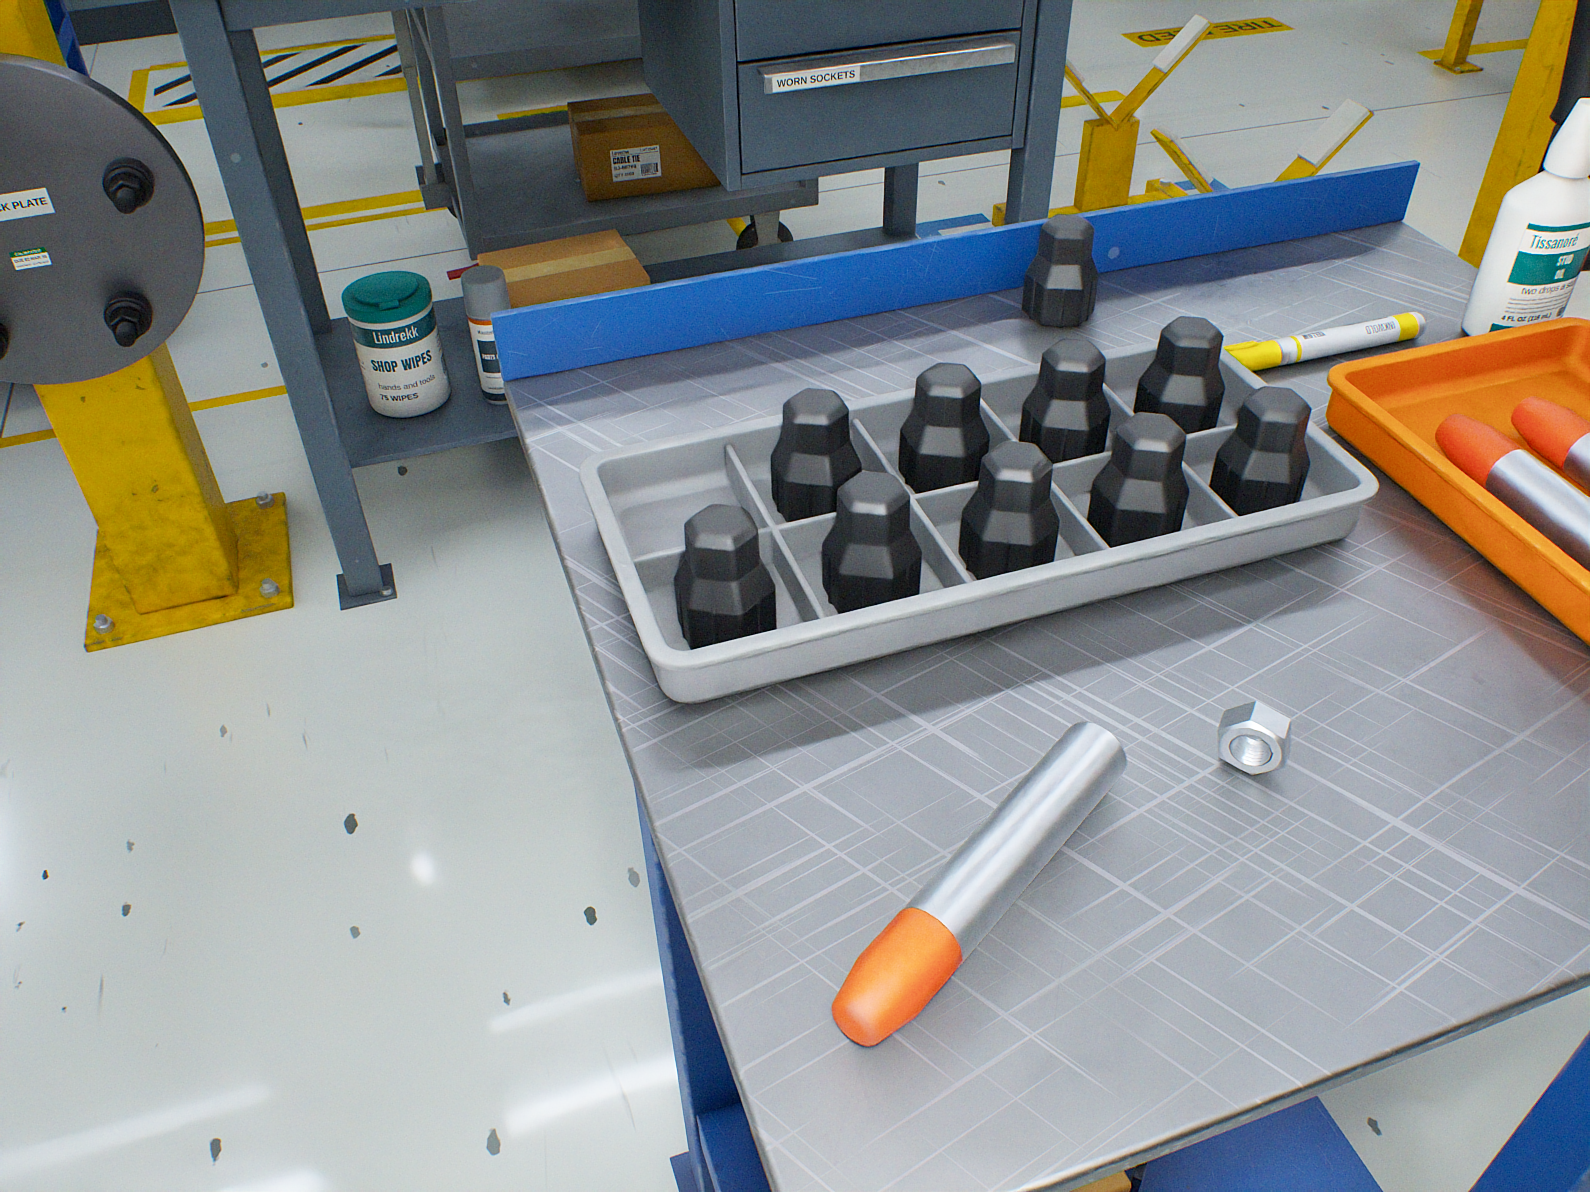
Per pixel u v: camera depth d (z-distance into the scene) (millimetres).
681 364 710
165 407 1716
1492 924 427
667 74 1916
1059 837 436
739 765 486
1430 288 771
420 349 1900
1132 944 424
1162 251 793
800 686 518
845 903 438
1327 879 442
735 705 510
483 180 2710
